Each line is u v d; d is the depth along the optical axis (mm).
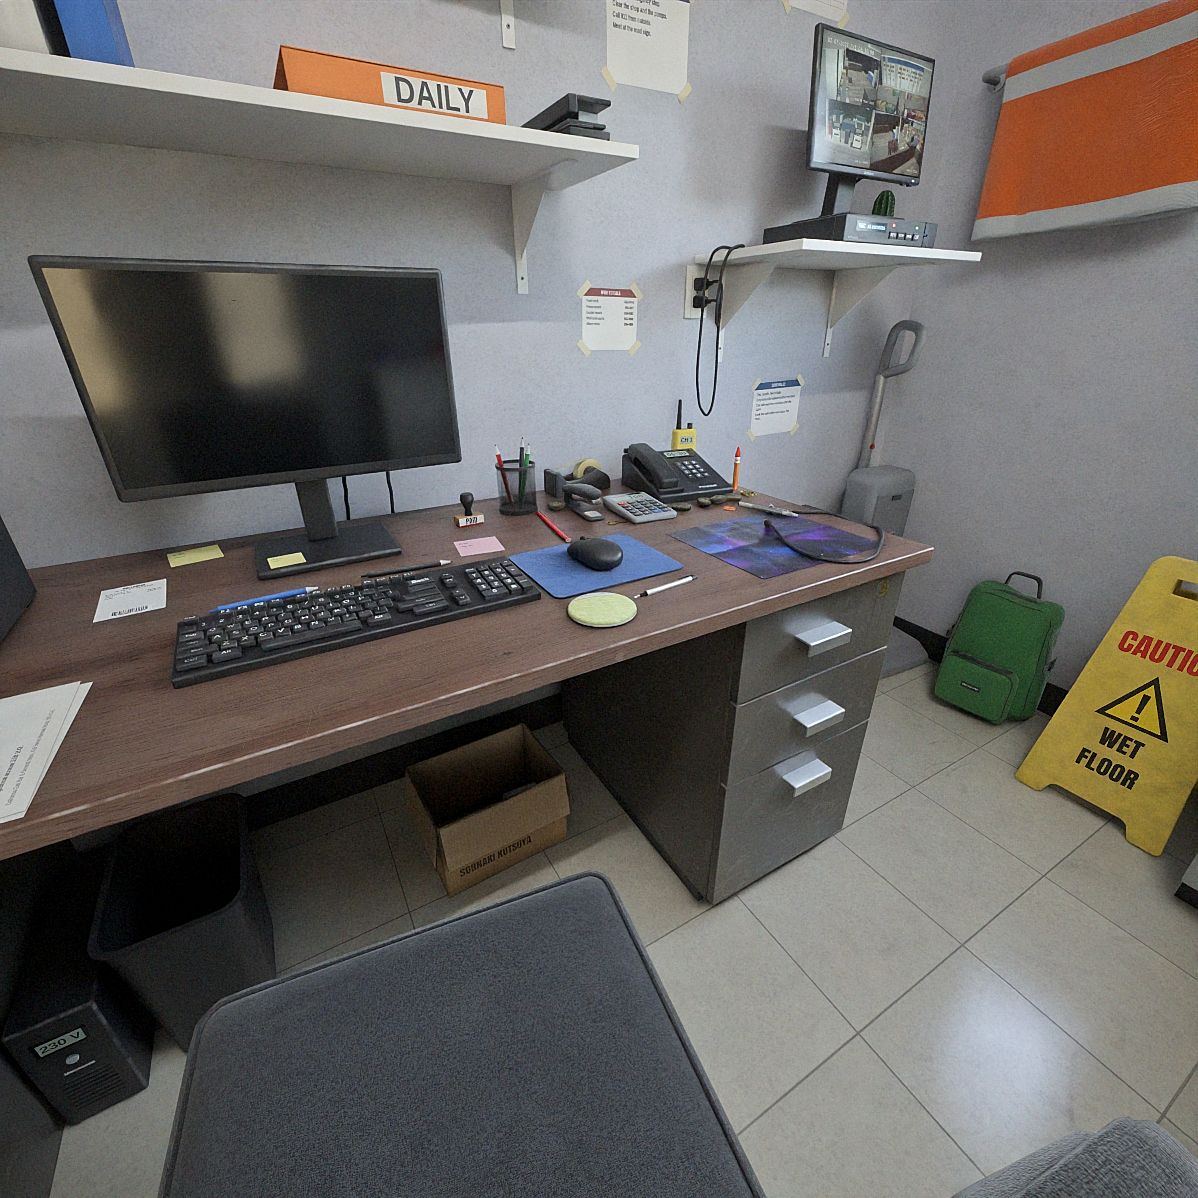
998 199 1480
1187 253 1287
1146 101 1223
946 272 1722
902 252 1269
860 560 919
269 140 846
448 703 608
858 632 1020
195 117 750
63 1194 800
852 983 1045
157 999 864
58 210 852
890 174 1322
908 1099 889
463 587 812
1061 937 1119
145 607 799
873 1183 803
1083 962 1075
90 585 872
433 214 1091
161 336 773
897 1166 819
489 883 1239
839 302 1647
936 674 1952
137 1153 839
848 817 1394
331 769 1419
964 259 1378
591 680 1391
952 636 1771
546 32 1072
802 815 1177
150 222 905
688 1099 518
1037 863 1271
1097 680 1367
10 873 894
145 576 901
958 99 1598
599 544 897
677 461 1348
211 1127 499
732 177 1365
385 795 1474
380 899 1207
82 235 874
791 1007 1010
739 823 1063
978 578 1840
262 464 887
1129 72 1238
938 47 1517
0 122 761
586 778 1522
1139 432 1425
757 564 918
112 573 913
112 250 896
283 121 768
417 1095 520
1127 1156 150
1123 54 1239
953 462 1827
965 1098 889
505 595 794
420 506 1288
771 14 1267
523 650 686
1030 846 1313
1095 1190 144
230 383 830
